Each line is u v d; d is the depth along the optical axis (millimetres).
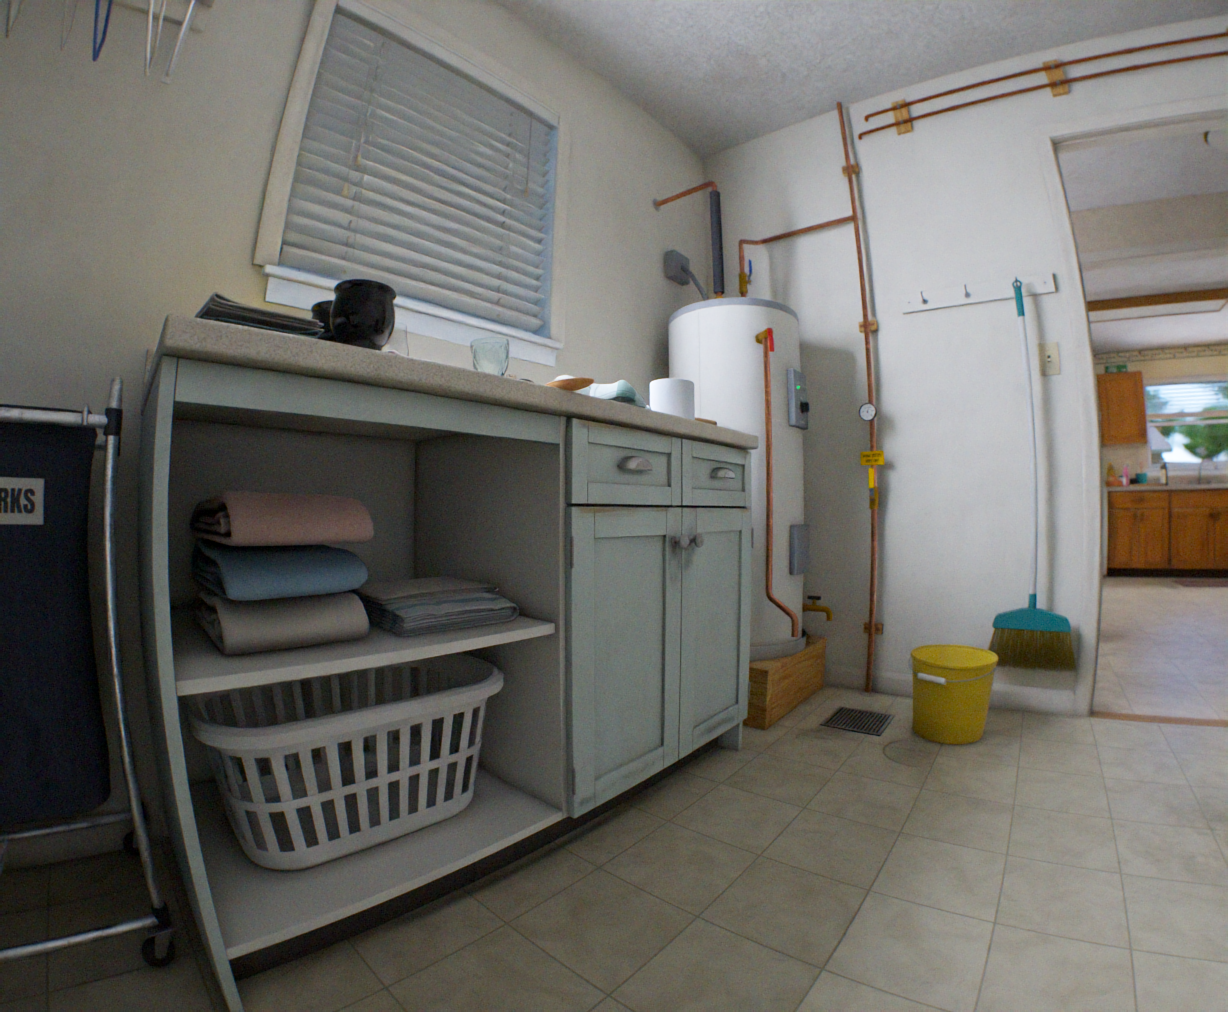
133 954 522
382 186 1290
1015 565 1622
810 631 2113
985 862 834
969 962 598
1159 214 2152
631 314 2035
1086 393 1466
